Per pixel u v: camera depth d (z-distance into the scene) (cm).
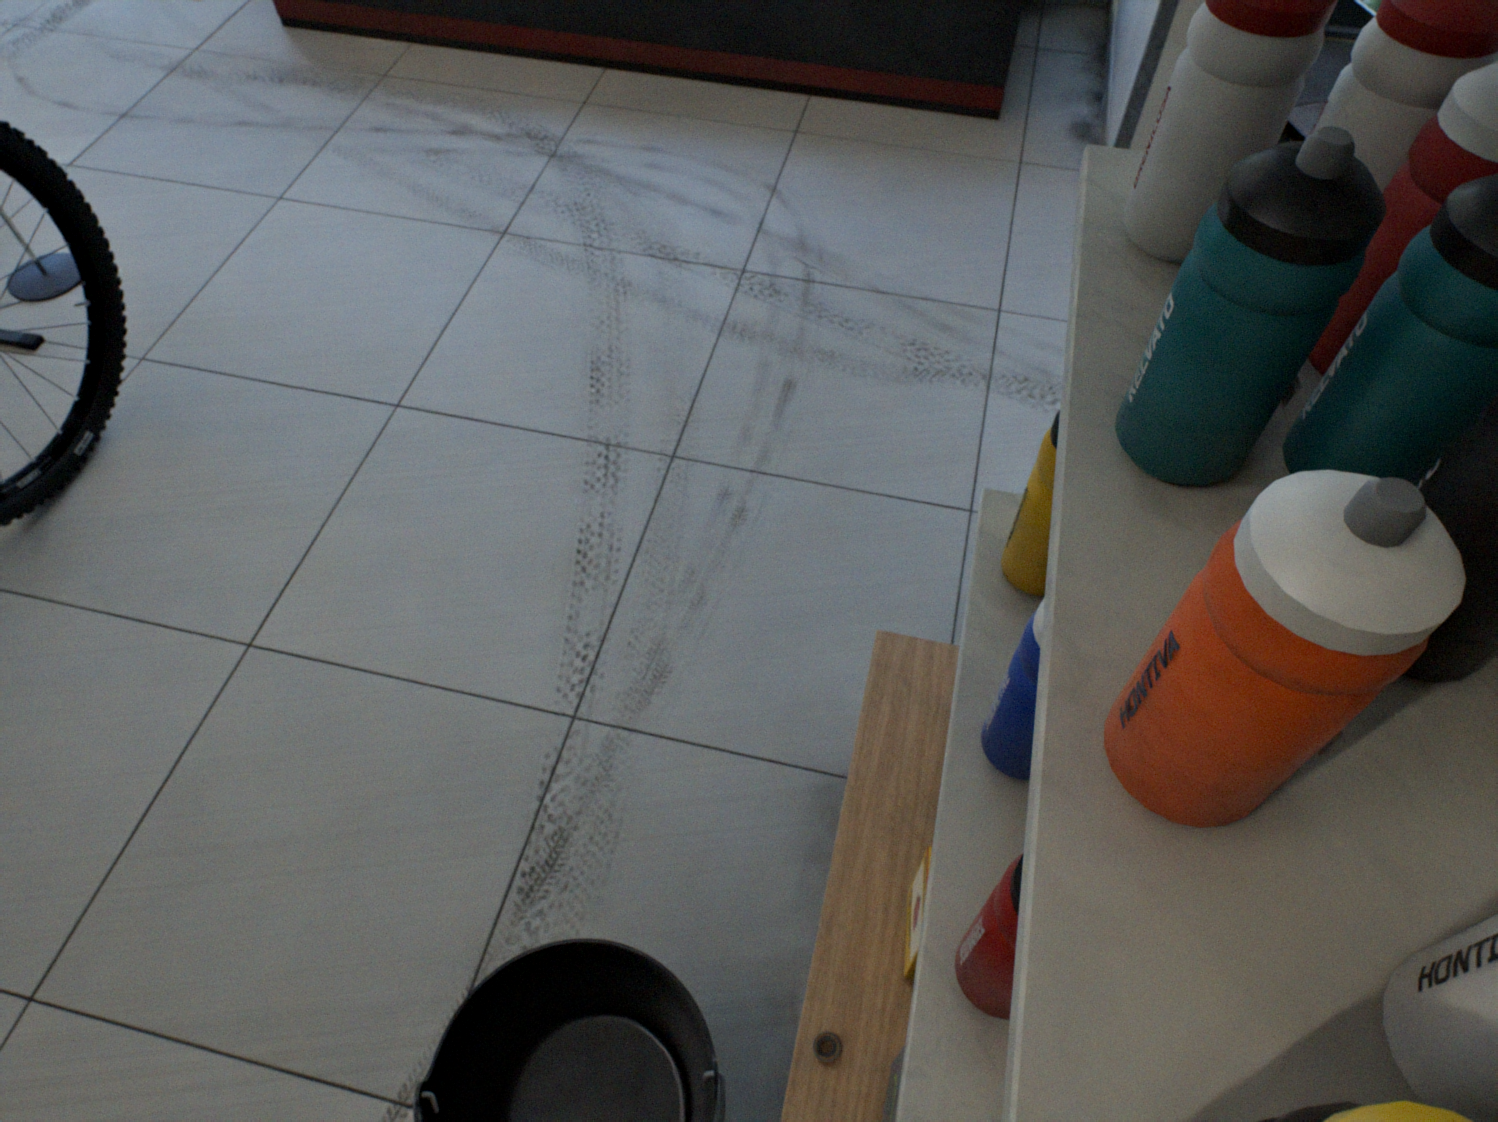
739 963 143.4
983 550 102.4
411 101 274.8
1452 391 45.8
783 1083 134.5
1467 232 41.9
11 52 289.0
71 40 293.1
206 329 220.8
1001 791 87.2
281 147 261.7
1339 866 42.9
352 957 143.7
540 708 167.1
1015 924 62.3
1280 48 54.5
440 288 229.1
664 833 154.6
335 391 209.9
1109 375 60.3
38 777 159.5
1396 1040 37.7
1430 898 42.1
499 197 249.4
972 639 96.2
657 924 146.6
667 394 209.7
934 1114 72.7
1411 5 52.9
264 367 213.9
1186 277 47.6
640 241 239.5
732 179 254.2
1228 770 38.6
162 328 221.1
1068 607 50.6
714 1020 139.0
